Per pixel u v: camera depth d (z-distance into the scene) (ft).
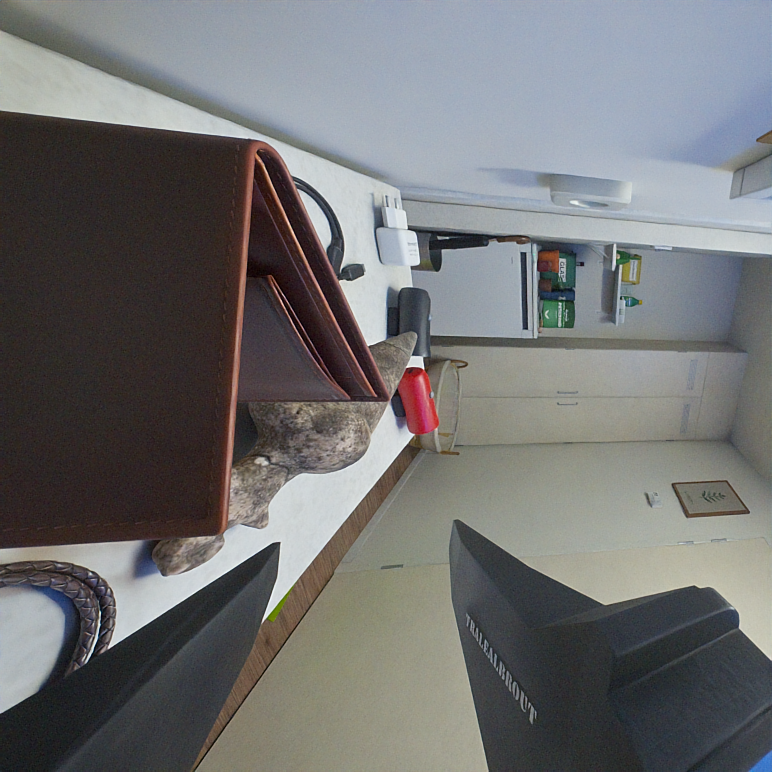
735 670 0.170
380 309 1.158
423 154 0.890
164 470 0.243
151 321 0.247
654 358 8.072
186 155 0.258
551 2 0.315
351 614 4.305
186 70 0.507
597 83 0.457
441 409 7.258
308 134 0.787
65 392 0.236
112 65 0.509
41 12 0.389
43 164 0.242
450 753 3.189
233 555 0.643
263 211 0.311
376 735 3.270
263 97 0.589
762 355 7.842
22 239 0.237
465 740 3.280
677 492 6.945
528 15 0.335
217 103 0.633
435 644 4.048
